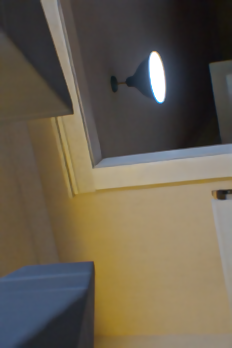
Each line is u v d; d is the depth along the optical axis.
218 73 5.761
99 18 4.294
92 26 4.149
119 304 3.121
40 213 3.068
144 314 3.099
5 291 0.080
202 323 3.025
